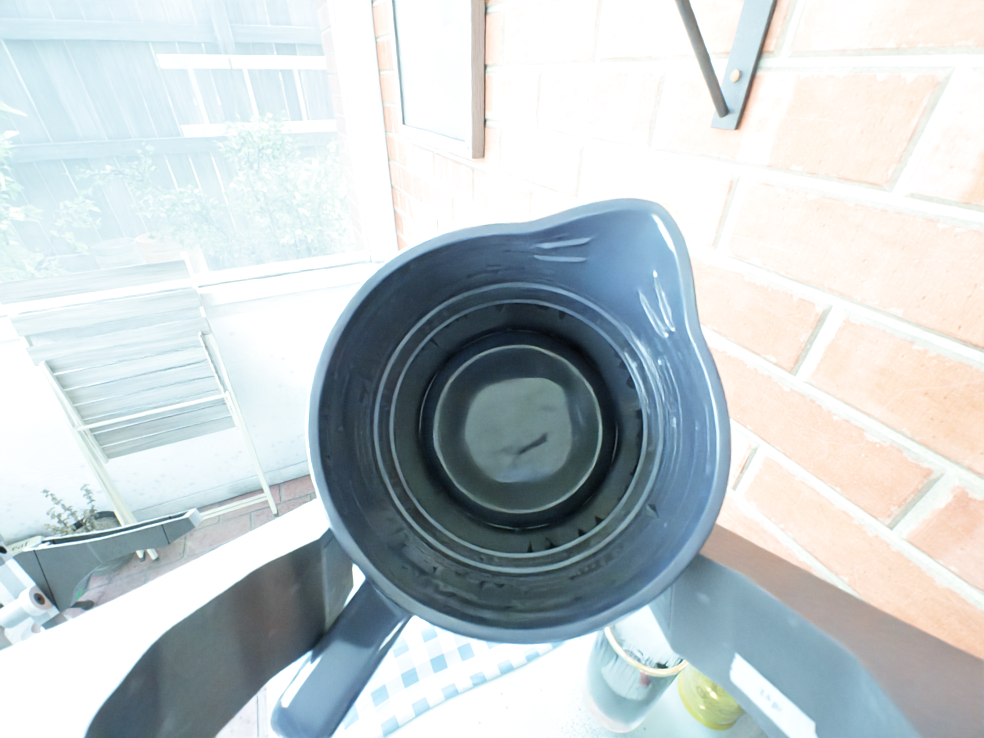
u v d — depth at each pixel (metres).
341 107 1.683
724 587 0.081
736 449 0.405
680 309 0.089
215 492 1.587
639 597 0.081
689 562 0.081
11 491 1.279
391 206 1.321
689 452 0.098
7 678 0.054
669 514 0.097
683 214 0.394
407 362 0.144
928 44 0.227
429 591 0.092
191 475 1.514
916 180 0.245
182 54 2.596
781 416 0.356
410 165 1.080
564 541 0.140
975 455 0.251
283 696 0.090
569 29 0.466
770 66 0.302
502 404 0.190
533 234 0.094
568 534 0.146
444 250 0.097
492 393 0.191
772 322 0.344
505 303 0.148
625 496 0.132
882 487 0.300
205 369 1.249
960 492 0.262
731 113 0.325
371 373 0.119
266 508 1.594
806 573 0.078
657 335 0.105
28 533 1.369
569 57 0.477
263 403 1.488
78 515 1.315
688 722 0.378
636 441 0.145
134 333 1.139
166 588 0.073
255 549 0.086
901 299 0.265
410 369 0.151
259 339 1.363
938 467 0.270
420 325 0.129
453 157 0.837
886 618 0.066
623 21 0.400
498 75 0.616
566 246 0.101
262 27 2.657
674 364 0.103
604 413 0.185
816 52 0.274
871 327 0.283
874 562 0.317
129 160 2.748
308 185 1.228
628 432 0.158
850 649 0.060
